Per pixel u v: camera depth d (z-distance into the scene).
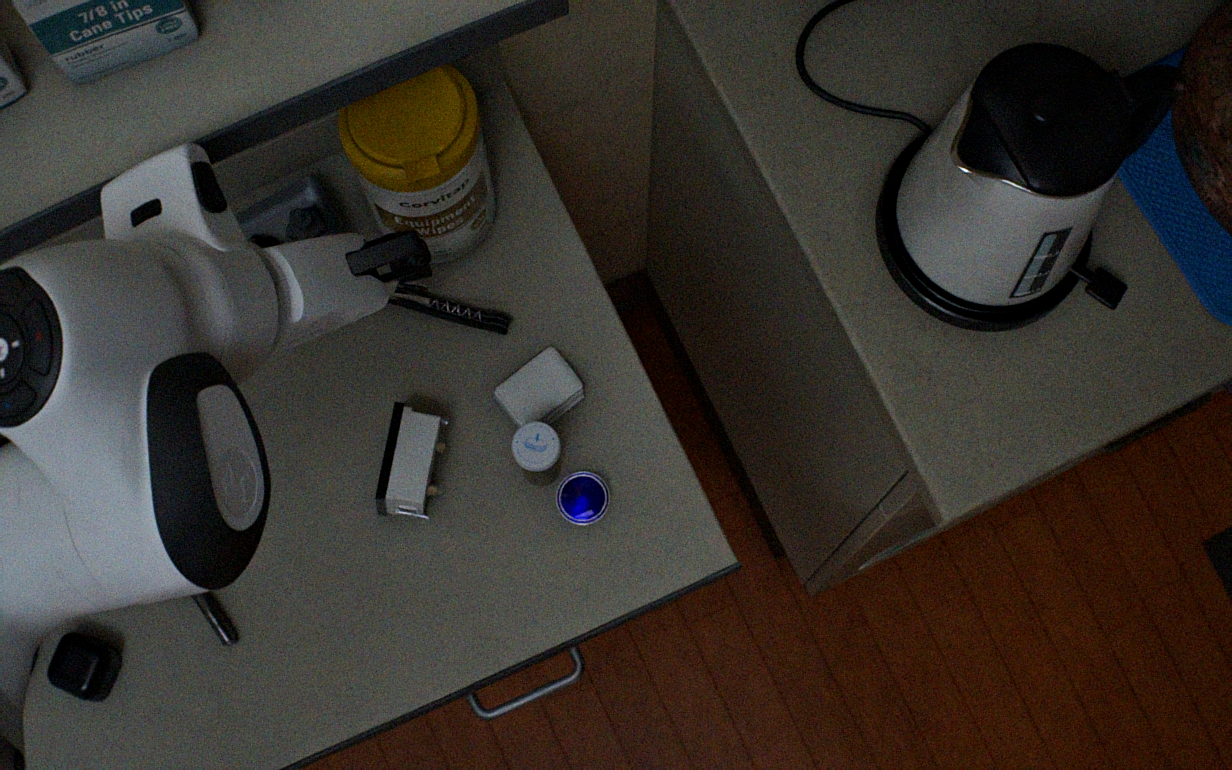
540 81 1.368
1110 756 1.939
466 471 1.206
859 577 2.006
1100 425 1.140
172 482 0.633
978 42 1.232
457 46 0.851
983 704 1.959
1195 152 1.173
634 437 1.216
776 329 1.431
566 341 1.238
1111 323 1.163
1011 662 1.975
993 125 0.973
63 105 0.837
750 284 1.455
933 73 1.223
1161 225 1.186
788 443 1.606
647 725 1.948
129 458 0.627
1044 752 1.940
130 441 0.627
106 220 0.752
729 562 1.188
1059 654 1.978
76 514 0.633
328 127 1.232
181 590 0.658
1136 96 0.995
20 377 0.598
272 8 0.855
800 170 1.197
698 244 1.611
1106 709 1.957
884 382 1.148
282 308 0.777
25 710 1.145
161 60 0.845
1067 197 0.965
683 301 1.848
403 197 1.109
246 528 0.670
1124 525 2.029
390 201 1.124
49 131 0.832
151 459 0.631
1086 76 0.979
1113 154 0.965
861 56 1.227
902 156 1.177
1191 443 2.063
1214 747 1.941
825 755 1.939
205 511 0.640
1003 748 1.942
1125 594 2.001
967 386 1.147
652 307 2.103
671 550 1.190
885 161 1.200
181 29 0.829
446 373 1.229
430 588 1.179
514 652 1.166
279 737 1.144
